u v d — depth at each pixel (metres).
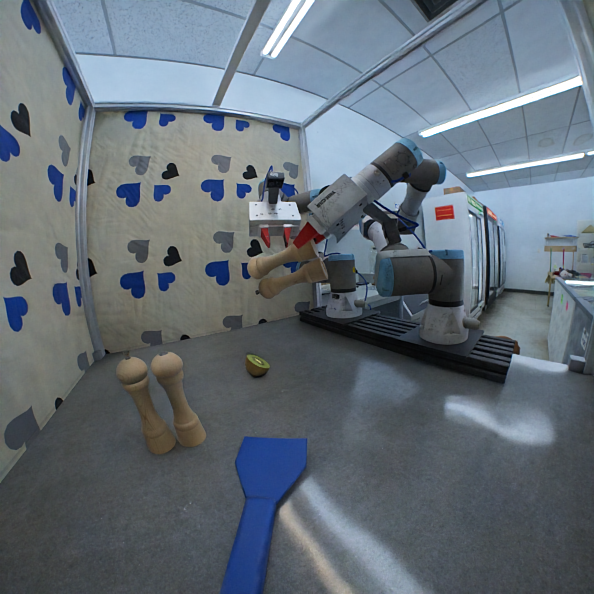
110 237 0.555
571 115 1.107
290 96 1.645
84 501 0.118
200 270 0.746
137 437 0.242
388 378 0.401
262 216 0.514
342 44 1.081
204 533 0.122
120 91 0.901
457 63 1.058
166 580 0.075
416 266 0.405
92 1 0.419
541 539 0.063
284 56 1.213
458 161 3.155
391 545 0.104
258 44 1.055
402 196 2.640
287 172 0.894
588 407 0.147
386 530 0.119
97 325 0.543
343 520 0.138
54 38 0.173
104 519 0.108
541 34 0.554
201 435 0.258
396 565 0.087
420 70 1.253
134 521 0.117
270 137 0.830
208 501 0.160
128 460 0.194
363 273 2.073
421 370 0.404
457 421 0.236
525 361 0.315
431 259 0.409
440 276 0.398
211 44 0.972
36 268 0.270
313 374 0.458
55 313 0.331
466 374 0.345
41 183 0.268
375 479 0.182
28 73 0.153
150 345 0.659
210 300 0.775
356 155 2.140
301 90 1.697
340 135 2.003
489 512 0.102
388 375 0.412
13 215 0.197
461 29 0.743
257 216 0.512
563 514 0.069
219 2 0.659
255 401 0.369
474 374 0.330
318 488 0.182
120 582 0.064
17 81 0.139
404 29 0.862
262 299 0.888
